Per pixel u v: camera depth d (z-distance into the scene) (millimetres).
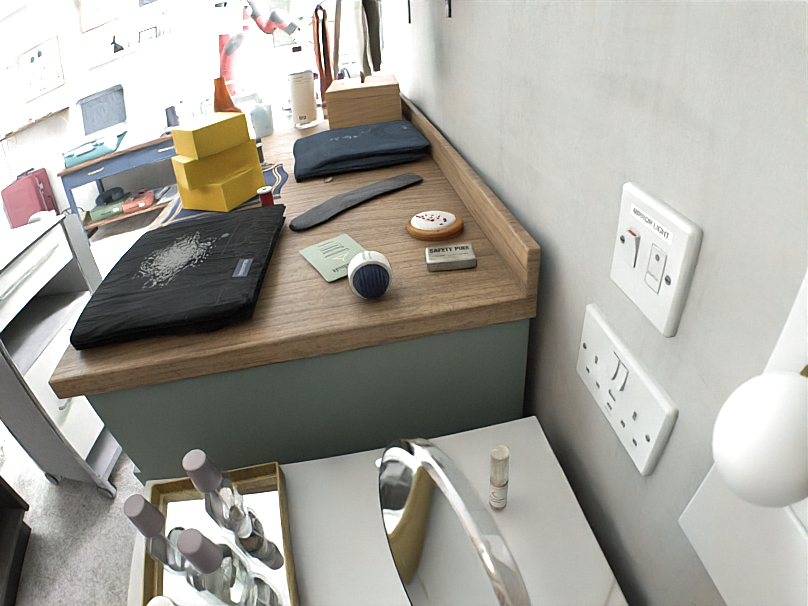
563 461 566
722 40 190
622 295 362
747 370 231
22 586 757
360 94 1077
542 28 391
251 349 438
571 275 454
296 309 485
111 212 2867
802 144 163
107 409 432
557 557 391
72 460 1001
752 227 210
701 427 280
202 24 2669
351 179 836
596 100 335
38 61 2150
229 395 476
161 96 2883
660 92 256
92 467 1107
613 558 446
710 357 263
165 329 435
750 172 202
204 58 2845
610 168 341
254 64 3028
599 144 348
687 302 279
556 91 399
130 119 2877
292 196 779
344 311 481
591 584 365
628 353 356
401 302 493
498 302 493
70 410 982
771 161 185
